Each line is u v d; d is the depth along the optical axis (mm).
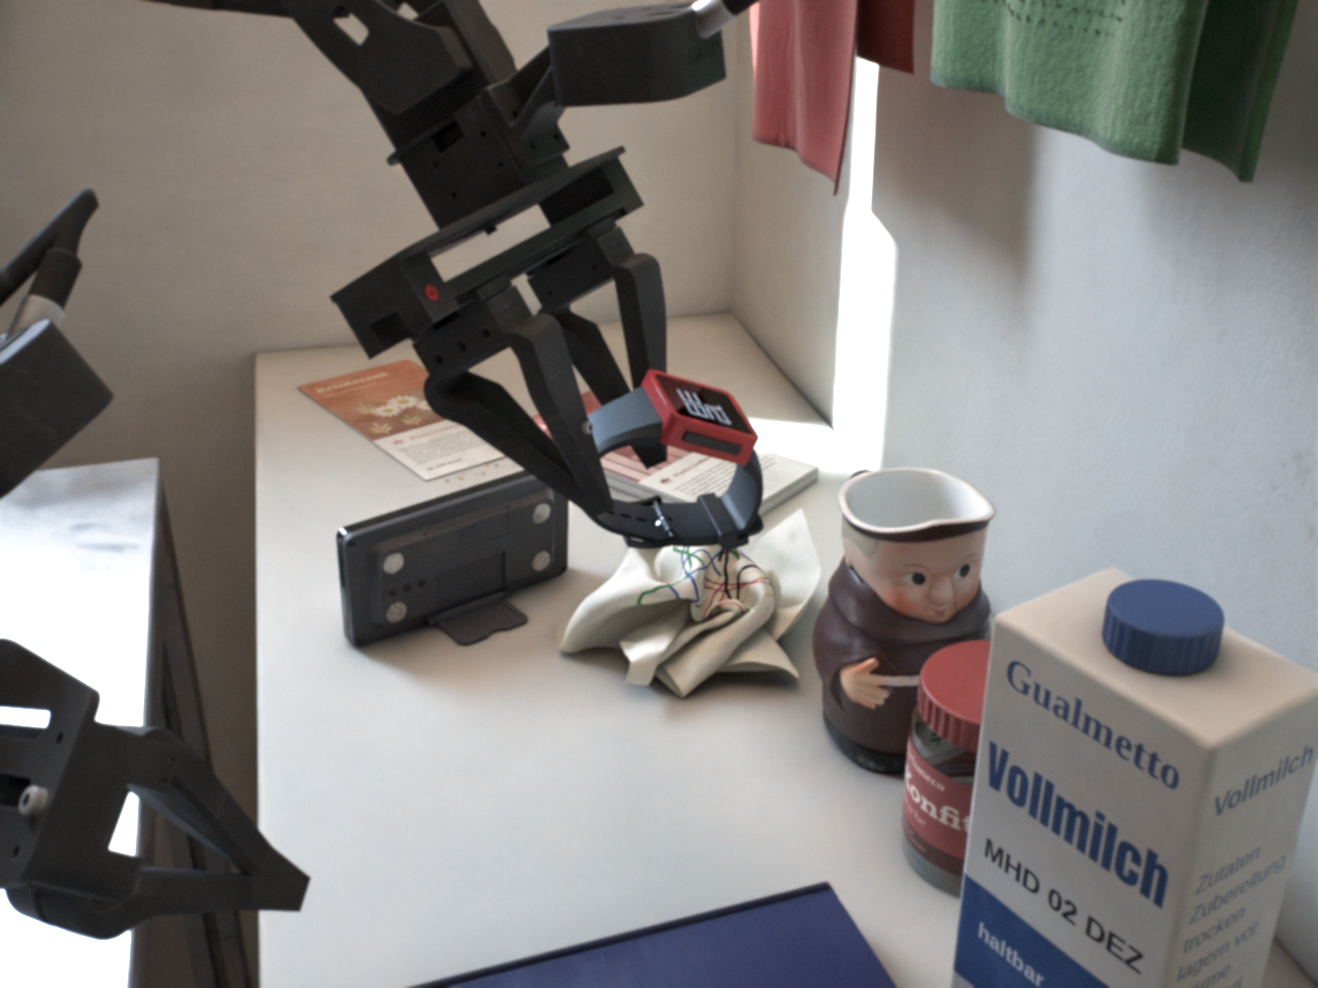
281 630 832
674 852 663
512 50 1170
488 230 527
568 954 579
